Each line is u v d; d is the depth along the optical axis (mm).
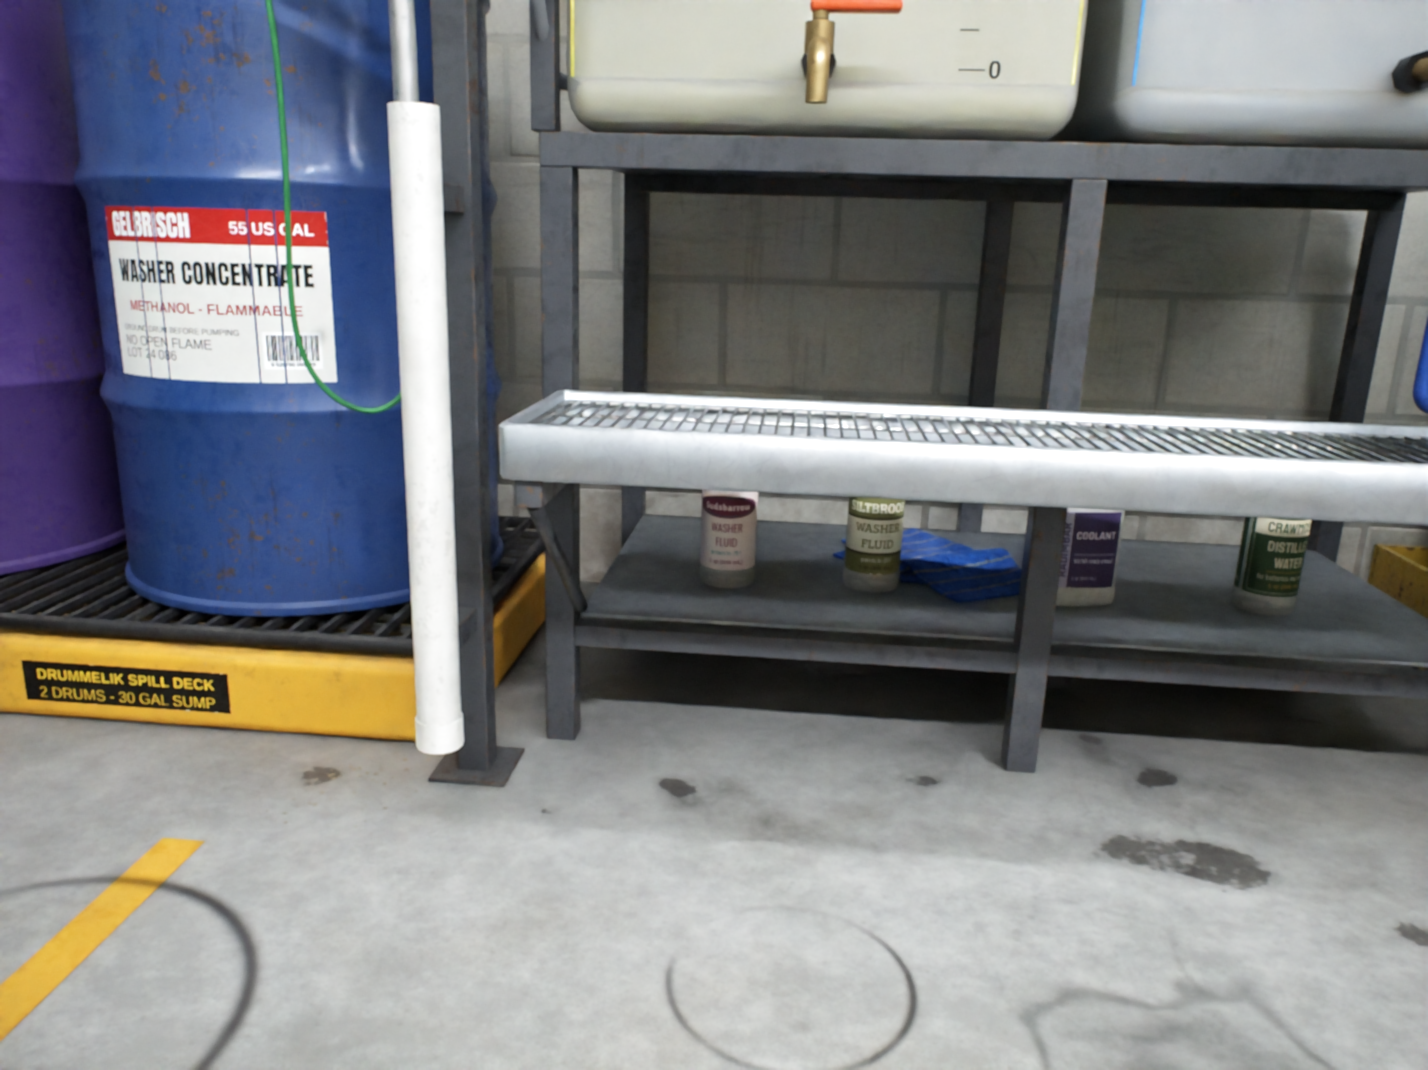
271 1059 887
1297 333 1889
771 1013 957
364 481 1475
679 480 1077
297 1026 925
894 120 1217
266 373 1395
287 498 1442
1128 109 1197
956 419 1278
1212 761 1463
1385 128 1170
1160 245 1871
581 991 978
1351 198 1731
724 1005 966
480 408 1253
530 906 1100
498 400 2060
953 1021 954
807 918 1094
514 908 1096
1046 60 1181
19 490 1620
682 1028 936
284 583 1472
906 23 1185
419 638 1176
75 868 1142
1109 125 1269
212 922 1060
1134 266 1884
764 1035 930
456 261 1200
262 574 1465
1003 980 1010
